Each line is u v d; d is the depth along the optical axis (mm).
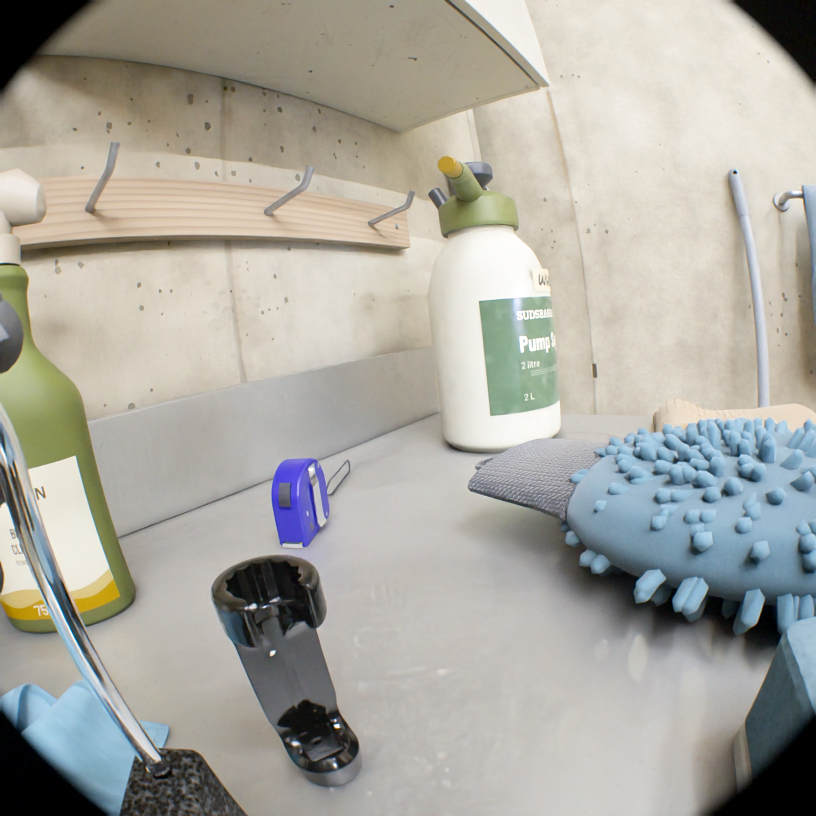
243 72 392
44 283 276
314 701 115
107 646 169
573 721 119
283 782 103
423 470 426
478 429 446
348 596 225
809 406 598
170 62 325
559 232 838
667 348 760
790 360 611
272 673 107
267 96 448
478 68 456
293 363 508
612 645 155
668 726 103
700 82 573
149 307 364
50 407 178
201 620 202
